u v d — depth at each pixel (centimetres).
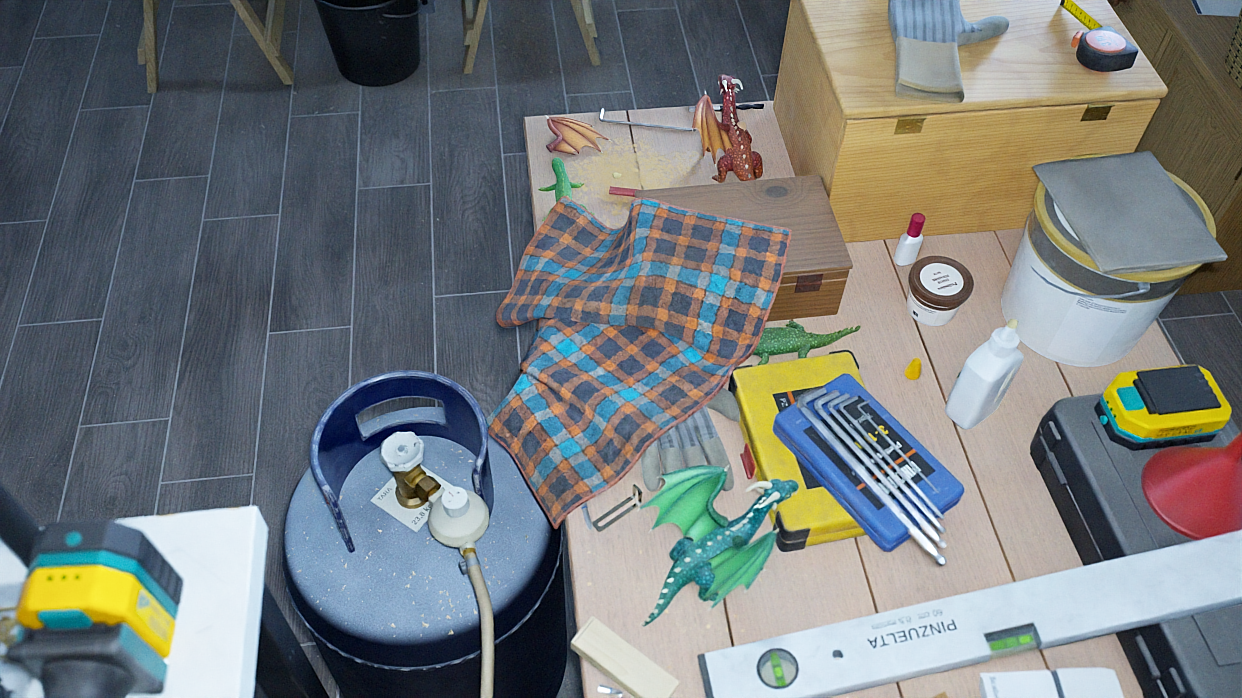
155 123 263.4
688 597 112.2
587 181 151.0
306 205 246.9
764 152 155.5
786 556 115.4
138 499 198.5
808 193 136.8
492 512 129.9
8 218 242.3
